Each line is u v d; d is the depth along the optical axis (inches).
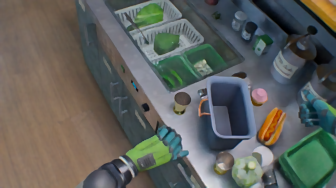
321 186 29.23
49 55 82.87
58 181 62.15
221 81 34.17
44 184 61.31
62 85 77.22
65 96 75.31
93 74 73.75
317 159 33.46
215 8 50.52
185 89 39.23
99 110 74.02
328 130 25.13
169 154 25.78
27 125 69.14
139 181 64.44
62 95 75.38
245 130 31.82
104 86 66.83
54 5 96.26
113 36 43.63
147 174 65.61
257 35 47.02
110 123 72.20
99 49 57.04
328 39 39.09
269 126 35.34
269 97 40.05
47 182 61.68
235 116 34.99
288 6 43.45
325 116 25.40
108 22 45.36
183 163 39.19
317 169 32.65
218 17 48.82
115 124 72.20
